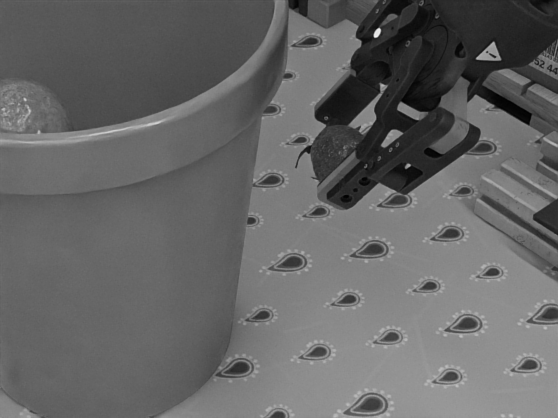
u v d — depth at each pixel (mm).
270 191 955
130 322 693
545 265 886
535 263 888
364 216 930
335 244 908
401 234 914
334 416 790
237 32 719
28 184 575
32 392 766
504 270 883
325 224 925
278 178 966
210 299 728
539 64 1972
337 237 914
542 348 827
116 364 725
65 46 787
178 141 579
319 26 1123
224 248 703
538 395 798
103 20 776
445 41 556
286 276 885
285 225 925
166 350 733
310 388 807
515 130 1002
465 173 964
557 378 808
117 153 567
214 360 796
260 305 864
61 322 686
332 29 1119
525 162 972
